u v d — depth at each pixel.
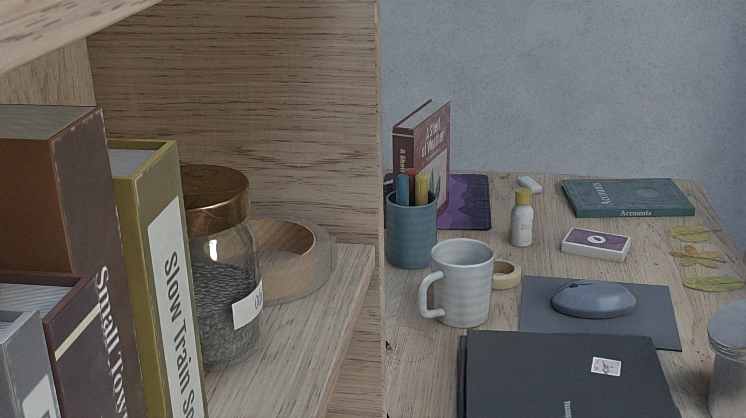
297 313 0.536
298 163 0.608
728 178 1.681
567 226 1.336
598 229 1.324
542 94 1.672
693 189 1.463
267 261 0.602
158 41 0.588
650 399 0.893
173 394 0.299
